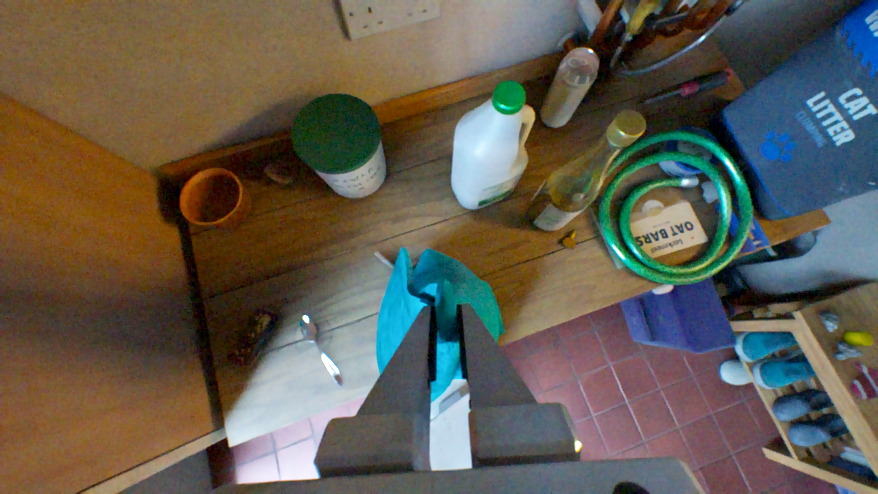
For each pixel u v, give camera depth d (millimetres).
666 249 634
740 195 616
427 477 57
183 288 608
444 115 700
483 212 650
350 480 58
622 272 626
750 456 1336
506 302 610
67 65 413
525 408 74
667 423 1359
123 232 521
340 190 613
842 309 1029
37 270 388
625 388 1388
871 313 1027
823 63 495
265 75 516
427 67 613
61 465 350
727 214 623
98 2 365
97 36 395
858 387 965
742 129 630
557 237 641
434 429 598
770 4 799
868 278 1085
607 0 610
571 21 628
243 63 486
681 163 628
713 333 1107
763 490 1309
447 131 691
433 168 671
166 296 562
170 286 579
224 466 1297
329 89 583
